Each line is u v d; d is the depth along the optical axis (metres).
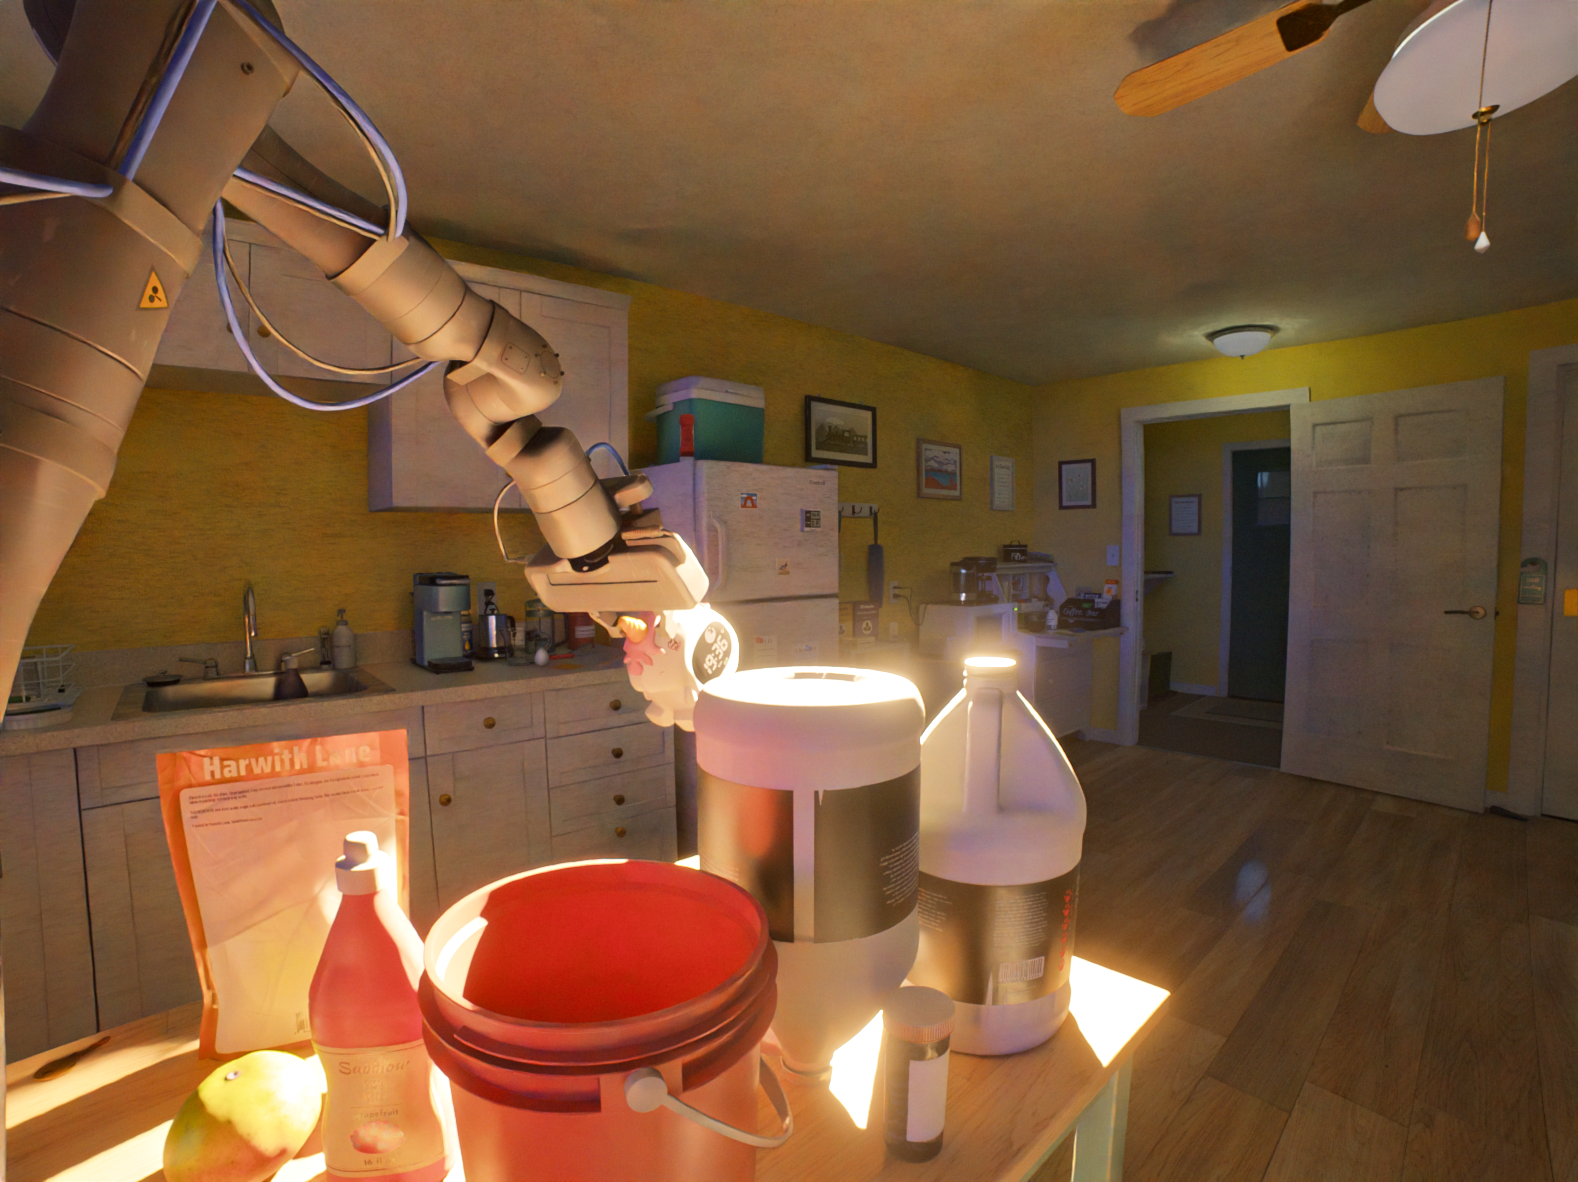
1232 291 2.912
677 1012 0.290
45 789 1.374
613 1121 0.284
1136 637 4.494
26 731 1.351
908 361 4.065
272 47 0.375
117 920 1.451
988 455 4.605
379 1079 0.392
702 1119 0.286
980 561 4.131
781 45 1.473
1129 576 4.475
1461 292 2.804
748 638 2.490
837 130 1.821
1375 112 1.334
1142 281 2.859
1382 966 1.965
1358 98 1.579
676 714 0.846
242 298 1.781
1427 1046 1.640
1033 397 4.938
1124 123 1.730
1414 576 3.236
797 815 0.433
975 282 2.961
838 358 3.703
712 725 0.458
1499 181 1.946
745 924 0.393
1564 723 2.954
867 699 0.448
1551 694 2.980
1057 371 4.498
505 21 1.364
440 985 0.301
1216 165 1.906
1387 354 3.370
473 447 2.229
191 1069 0.494
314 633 2.212
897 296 3.160
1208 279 2.791
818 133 1.837
